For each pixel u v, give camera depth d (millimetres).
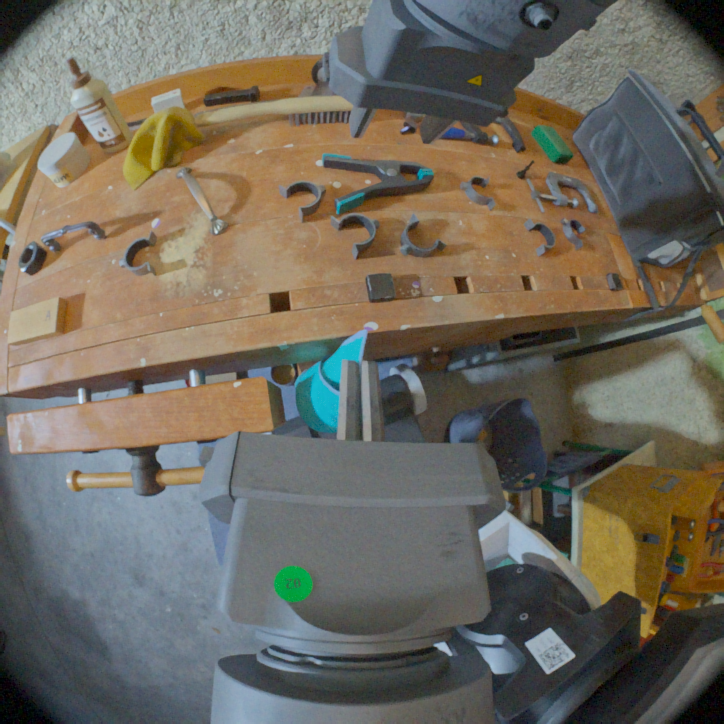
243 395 305
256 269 326
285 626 58
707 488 385
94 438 267
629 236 429
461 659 70
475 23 60
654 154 303
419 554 78
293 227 341
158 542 963
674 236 335
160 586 924
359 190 340
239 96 411
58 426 257
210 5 239
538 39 59
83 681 649
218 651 906
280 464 94
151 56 296
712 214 241
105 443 269
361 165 350
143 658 810
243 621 58
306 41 375
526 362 1336
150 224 313
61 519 872
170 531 983
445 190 386
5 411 874
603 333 1075
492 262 378
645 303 440
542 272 393
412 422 1030
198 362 328
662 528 411
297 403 439
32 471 872
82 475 317
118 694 693
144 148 301
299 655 56
